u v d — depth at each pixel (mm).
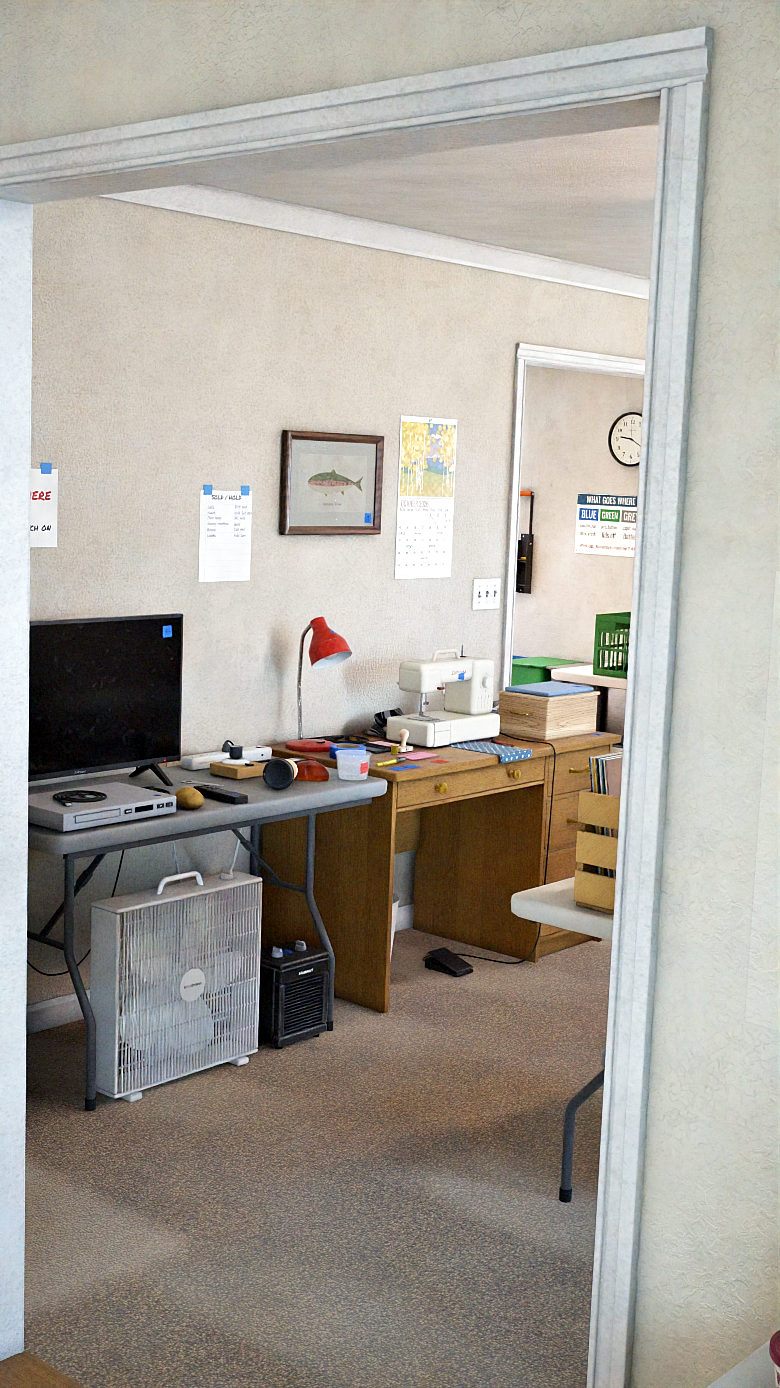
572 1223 3639
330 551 5420
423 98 2011
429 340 5667
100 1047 4220
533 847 5535
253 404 5084
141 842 4150
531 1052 4707
